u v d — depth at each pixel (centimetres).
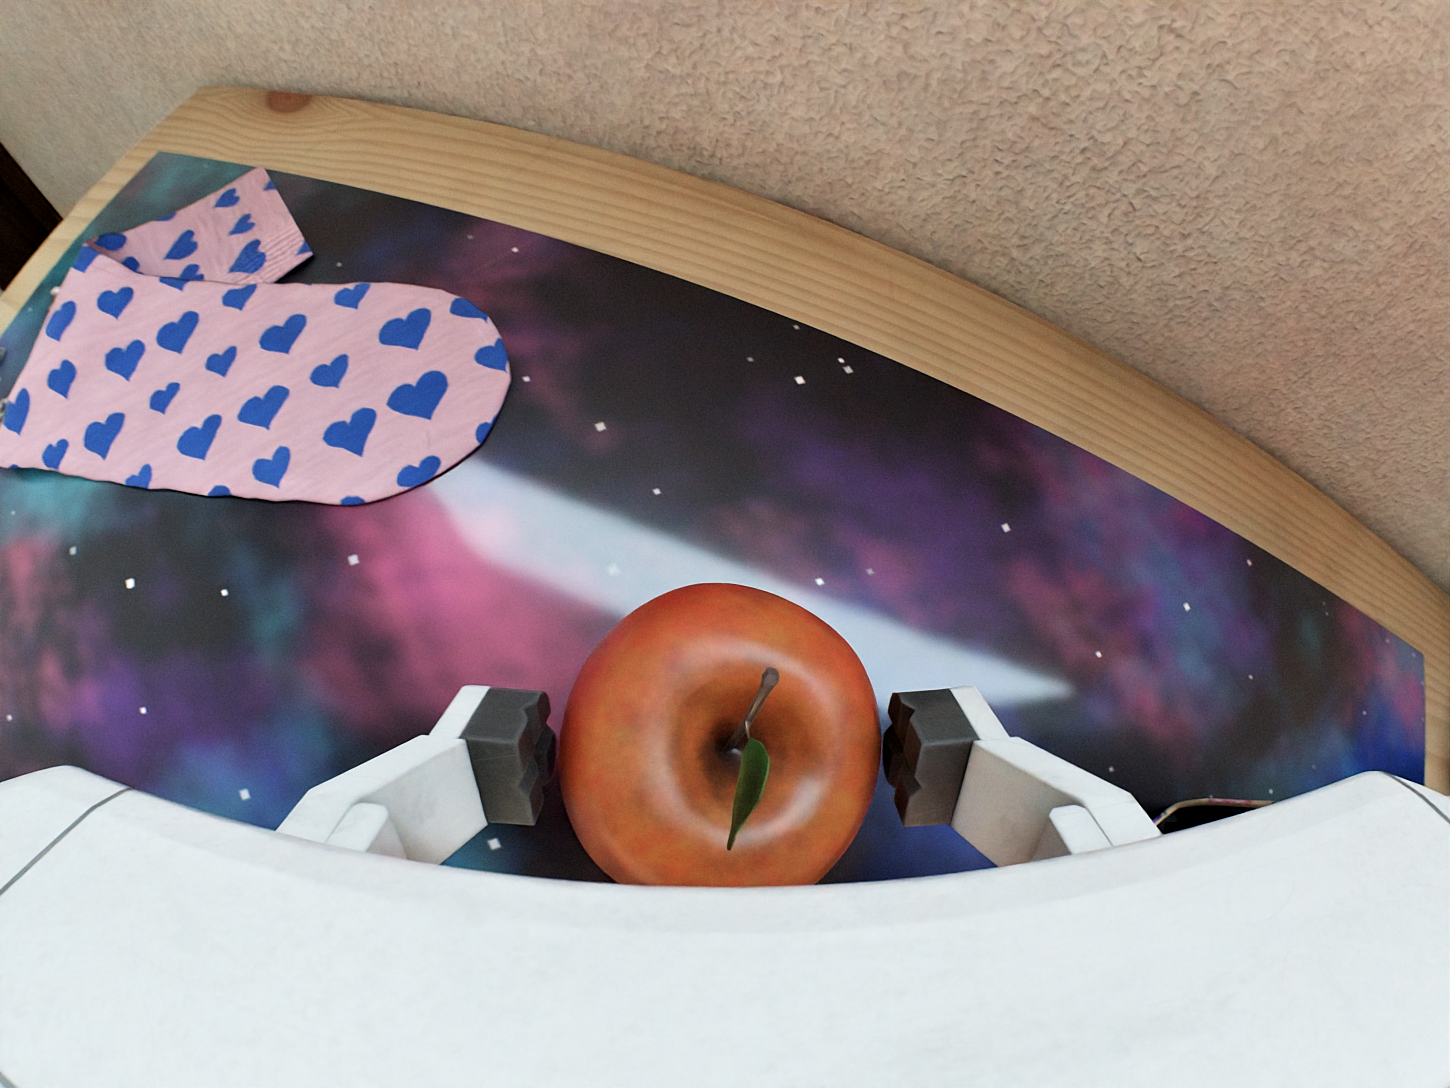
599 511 15.2
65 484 13.0
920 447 17.2
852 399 17.5
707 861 7.8
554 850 12.2
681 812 8.0
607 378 16.6
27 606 11.5
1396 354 13.5
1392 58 6.9
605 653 9.6
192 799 11.0
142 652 12.0
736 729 8.7
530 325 16.9
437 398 15.5
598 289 17.7
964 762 8.1
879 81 15.3
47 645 11.3
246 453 14.0
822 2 13.6
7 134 27.4
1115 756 14.6
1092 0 10.5
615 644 9.6
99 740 10.9
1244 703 15.7
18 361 14.0
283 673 12.6
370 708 12.7
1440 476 15.9
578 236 18.6
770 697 8.9
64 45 18.3
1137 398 19.8
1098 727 14.8
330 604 13.4
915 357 18.6
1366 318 13.3
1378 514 19.9
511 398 16.0
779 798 8.4
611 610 14.4
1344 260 12.4
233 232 16.7
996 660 15.2
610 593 14.5
